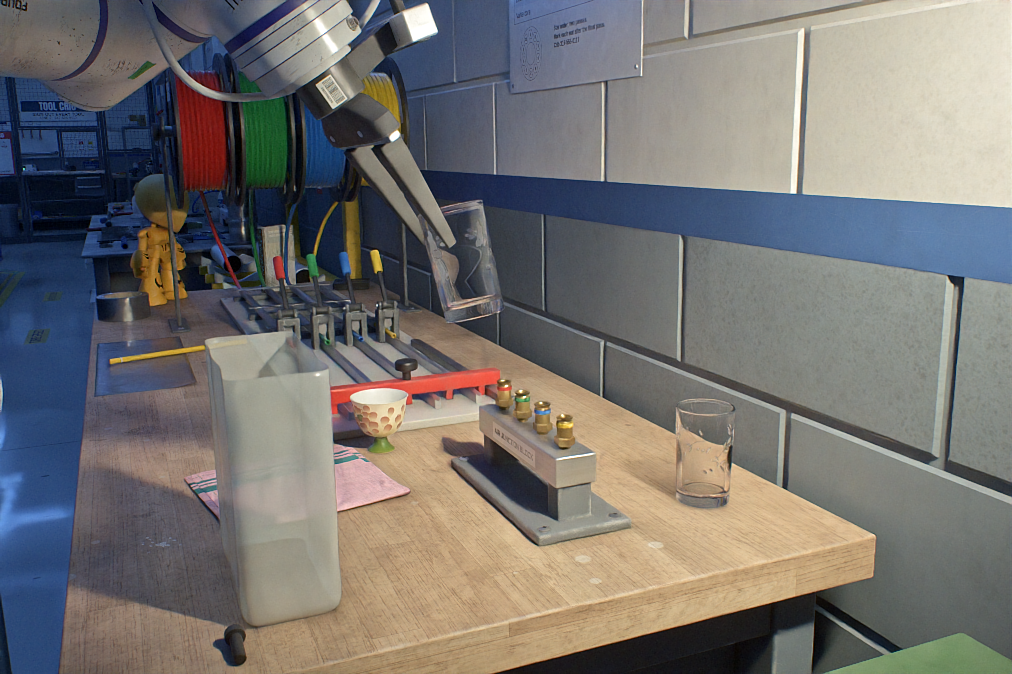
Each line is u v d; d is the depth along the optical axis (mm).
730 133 1035
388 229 2382
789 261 964
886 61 820
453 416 1215
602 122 1302
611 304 1326
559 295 1482
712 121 1064
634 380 1286
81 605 749
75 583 788
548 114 1457
